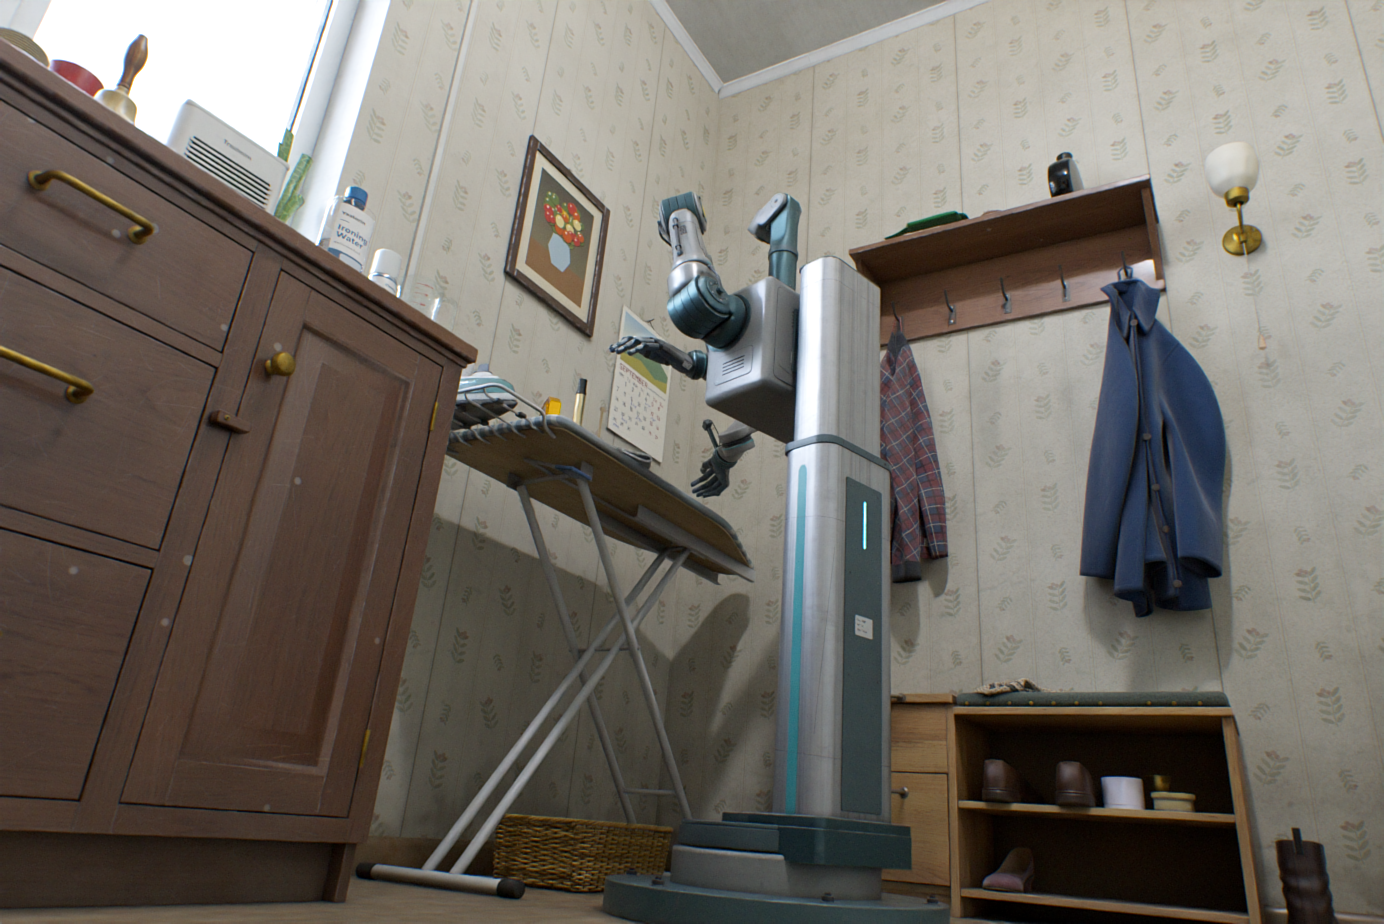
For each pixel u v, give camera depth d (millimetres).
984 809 1935
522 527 2291
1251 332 2300
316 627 1238
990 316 2664
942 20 3216
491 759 2092
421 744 1925
